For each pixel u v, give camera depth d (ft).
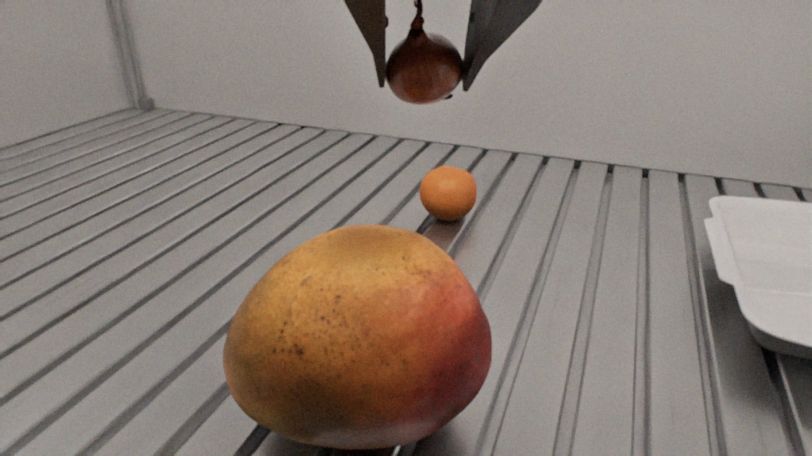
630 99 2.249
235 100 2.956
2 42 2.465
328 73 2.690
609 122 2.316
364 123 2.735
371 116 2.705
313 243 0.994
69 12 2.733
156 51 3.007
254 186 2.158
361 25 0.875
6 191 2.107
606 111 2.302
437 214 1.843
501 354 1.281
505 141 2.514
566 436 1.119
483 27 0.906
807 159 2.113
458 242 1.816
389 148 2.586
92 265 1.647
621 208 1.989
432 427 0.917
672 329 1.366
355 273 0.893
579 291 1.514
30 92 2.620
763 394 1.170
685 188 2.193
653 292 1.511
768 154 2.154
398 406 0.858
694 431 1.081
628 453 1.034
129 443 1.051
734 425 1.095
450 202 1.796
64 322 1.384
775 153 2.144
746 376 1.219
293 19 2.635
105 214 1.932
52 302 1.460
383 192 2.110
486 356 0.948
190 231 1.824
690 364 1.253
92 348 1.296
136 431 1.077
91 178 2.232
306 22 2.618
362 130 2.756
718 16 2.022
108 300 1.469
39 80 2.650
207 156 2.458
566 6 2.189
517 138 2.488
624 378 1.212
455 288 0.923
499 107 2.457
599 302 1.468
